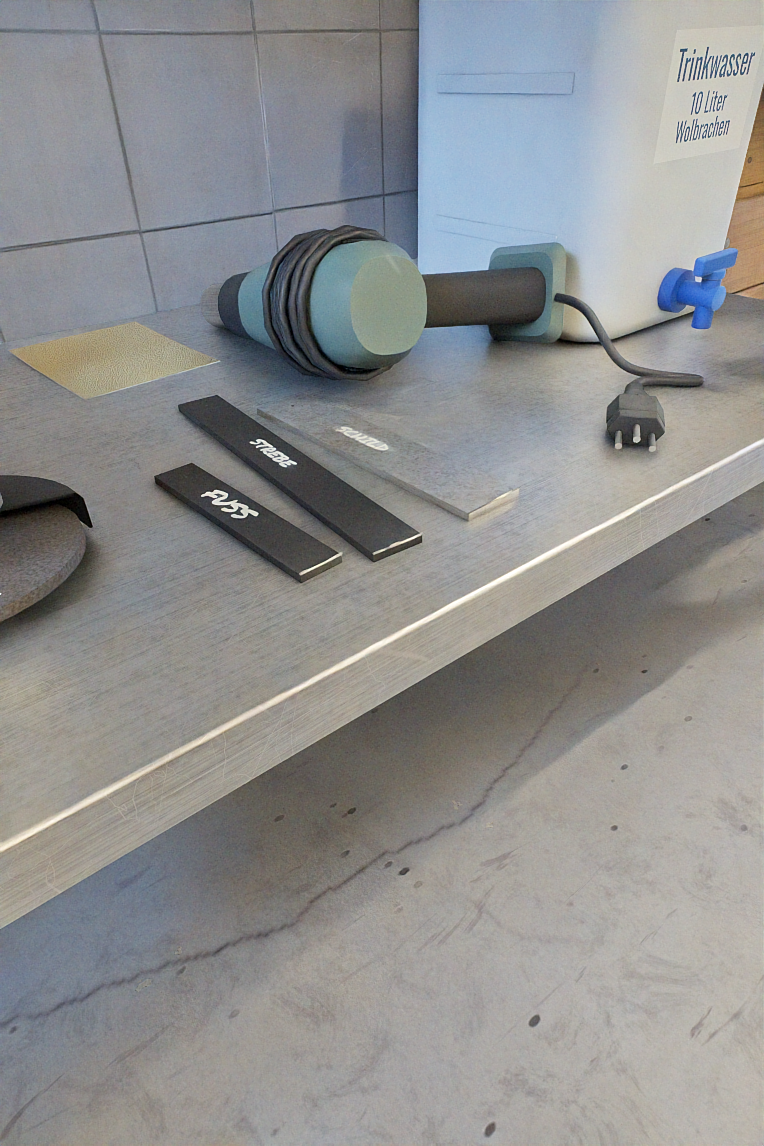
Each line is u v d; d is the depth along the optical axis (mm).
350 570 350
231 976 434
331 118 799
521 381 547
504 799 529
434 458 435
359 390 541
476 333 645
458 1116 375
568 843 499
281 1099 383
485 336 637
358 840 505
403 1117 375
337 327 476
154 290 760
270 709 279
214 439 477
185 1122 377
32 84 628
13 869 237
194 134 721
